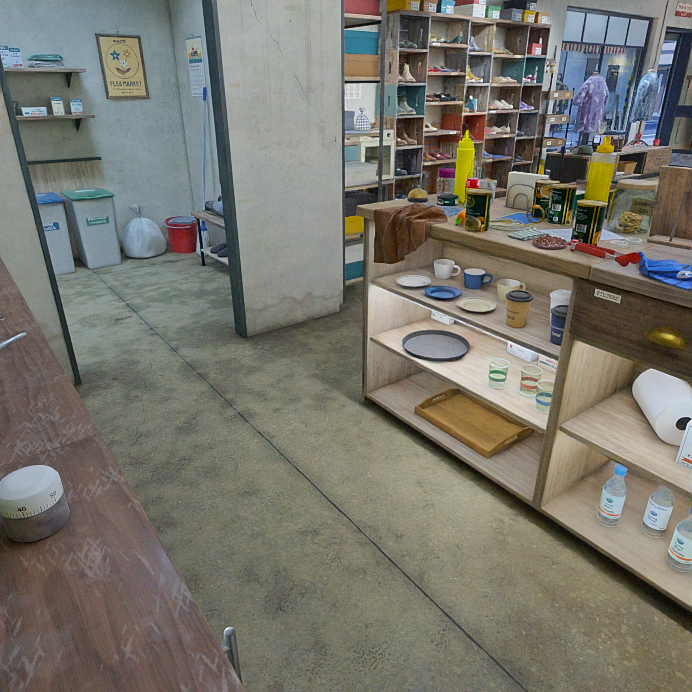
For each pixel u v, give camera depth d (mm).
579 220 1513
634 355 1370
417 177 6341
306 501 1930
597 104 7766
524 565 1667
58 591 515
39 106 4186
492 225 1779
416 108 6074
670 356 1298
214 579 1624
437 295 2044
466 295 2057
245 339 3183
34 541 572
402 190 6603
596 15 7880
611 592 1577
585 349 1582
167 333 3265
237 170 2819
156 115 4707
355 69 3249
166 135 4813
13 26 3928
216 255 4273
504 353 2191
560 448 1716
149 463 2129
